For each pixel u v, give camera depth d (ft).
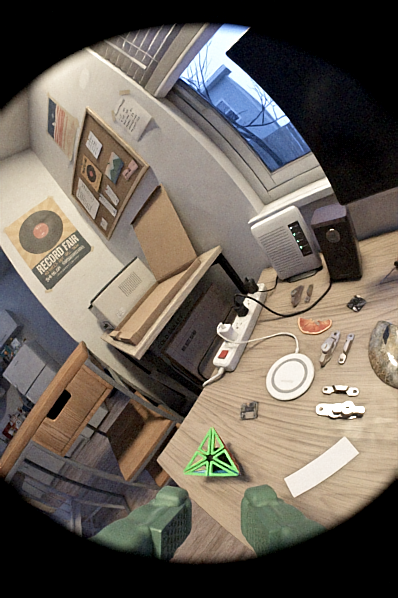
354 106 0.273
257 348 1.263
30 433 1.005
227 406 1.013
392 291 0.657
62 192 3.177
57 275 3.049
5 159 1.924
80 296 3.358
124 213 2.740
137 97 1.078
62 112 1.377
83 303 3.381
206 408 1.102
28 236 2.603
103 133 1.567
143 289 2.885
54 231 3.047
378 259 0.875
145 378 3.947
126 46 0.583
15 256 2.383
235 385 1.122
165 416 2.216
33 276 2.666
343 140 0.420
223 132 1.408
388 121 0.224
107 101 1.166
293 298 1.280
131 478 1.558
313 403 0.656
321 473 0.341
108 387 1.848
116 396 7.065
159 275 2.768
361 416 0.421
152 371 3.796
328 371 0.726
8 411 4.005
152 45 0.572
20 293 5.901
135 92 1.027
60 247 3.140
